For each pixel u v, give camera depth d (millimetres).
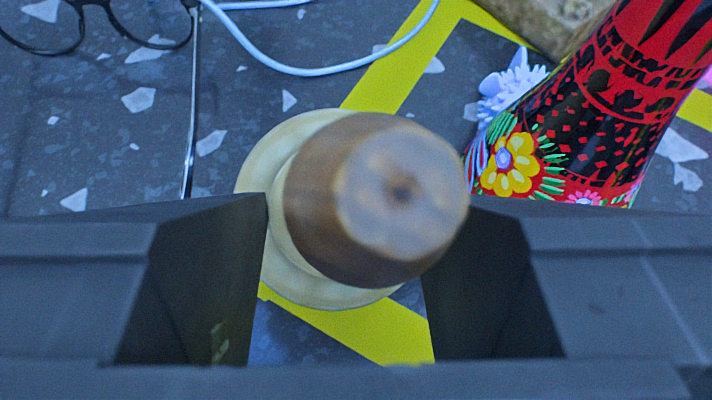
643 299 55
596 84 153
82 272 57
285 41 347
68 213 76
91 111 308
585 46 158
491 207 79
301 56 341
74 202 278
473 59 351
